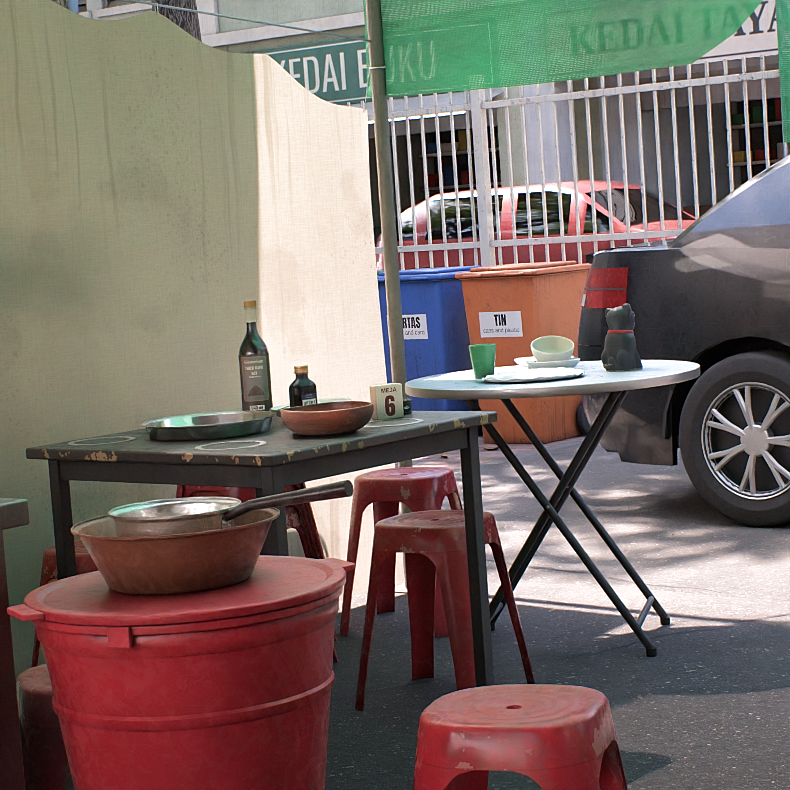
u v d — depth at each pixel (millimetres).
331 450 4166
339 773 4418
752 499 7284
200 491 5380
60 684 2901
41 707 3378
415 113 11470
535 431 10356
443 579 4854
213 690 2810
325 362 6208
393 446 4381
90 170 5457
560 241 10978
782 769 4212
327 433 4299
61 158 5373
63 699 2905
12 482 5279
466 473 4596
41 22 5331
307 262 6151
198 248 5812
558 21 6025
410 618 5211
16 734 3136
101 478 4415
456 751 2950
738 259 7241
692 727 4597
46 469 5358
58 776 3356
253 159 5962
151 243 5641
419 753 3011
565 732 2927
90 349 5465
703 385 7345
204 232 5833
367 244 6392
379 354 6431
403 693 5122
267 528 3001
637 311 7535
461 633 4843
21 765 3144
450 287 10655
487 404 10511
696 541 7092
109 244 5518
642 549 7005
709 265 7317
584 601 6153
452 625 4844
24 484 5308
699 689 4949
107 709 2837
